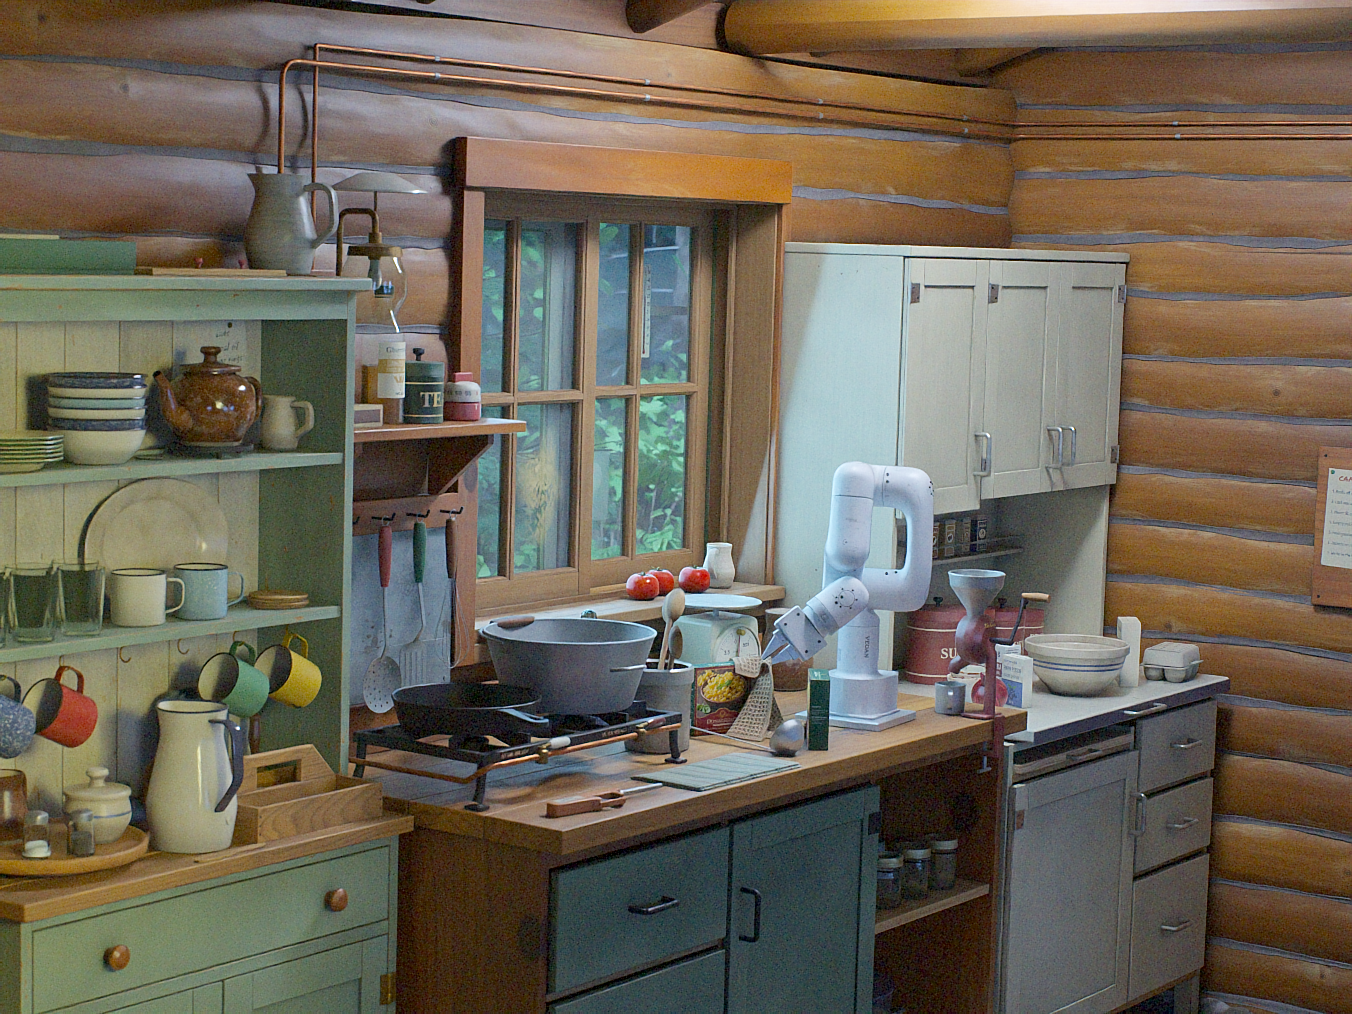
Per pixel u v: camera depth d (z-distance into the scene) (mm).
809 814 4724
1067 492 6309
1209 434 6125
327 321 4265
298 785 4226
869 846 4901
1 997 3682
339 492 4273
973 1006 5387
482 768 4210
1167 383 6178
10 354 3936
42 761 4050
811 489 5590
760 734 4885
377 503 4617
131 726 4193
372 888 4229
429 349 4736
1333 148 5901
